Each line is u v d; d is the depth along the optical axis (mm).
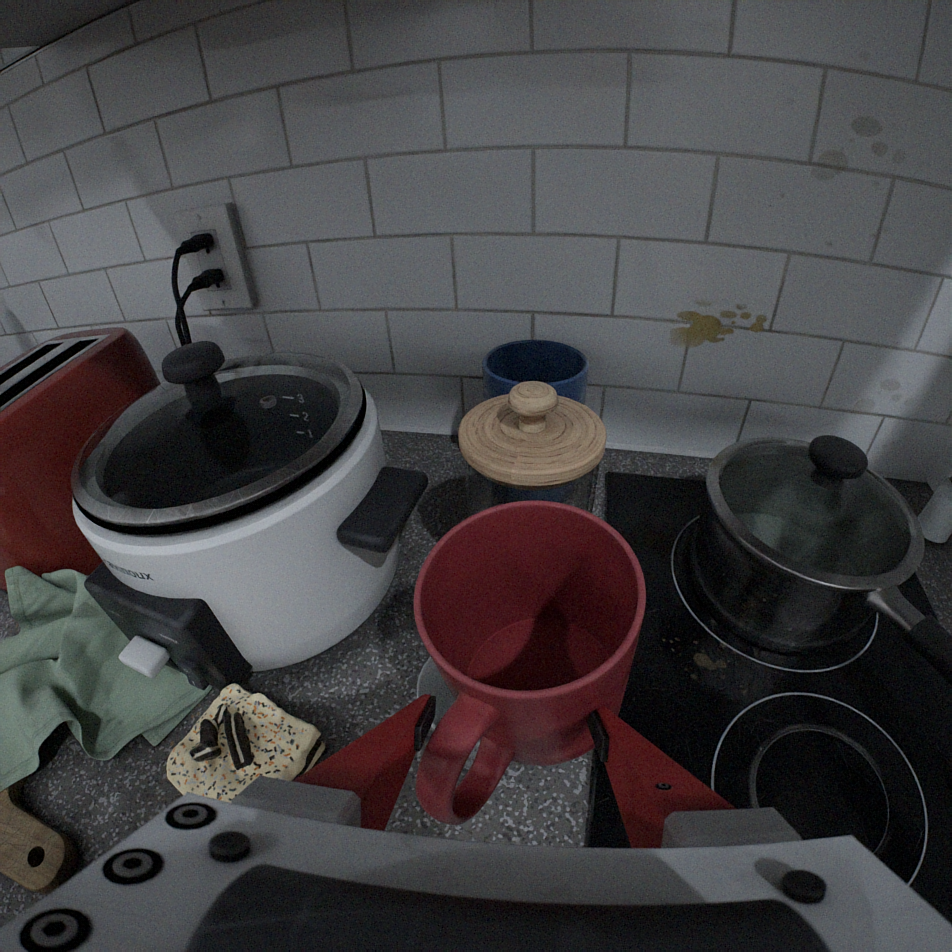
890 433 436
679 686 314
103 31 346
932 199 297
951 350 365
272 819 71
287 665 338
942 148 271
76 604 355
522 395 273
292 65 354
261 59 354
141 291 544
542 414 272
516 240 421
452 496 493
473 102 352
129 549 251
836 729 272
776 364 430
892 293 355
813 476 306
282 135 398
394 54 337
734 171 337
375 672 349
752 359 434
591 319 453
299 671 352
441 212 419
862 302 369
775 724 283
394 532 297
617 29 293
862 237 336
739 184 342
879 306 366
